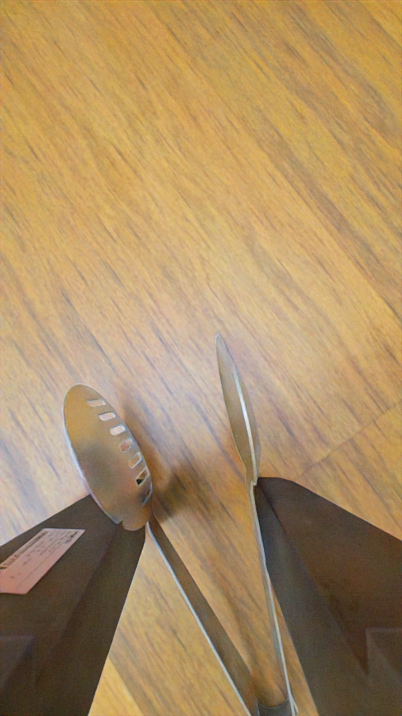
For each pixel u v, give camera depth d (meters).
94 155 0.131
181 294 0.123
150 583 0.110
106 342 0.121
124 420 0.117
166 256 0.125
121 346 0.121
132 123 0.132
